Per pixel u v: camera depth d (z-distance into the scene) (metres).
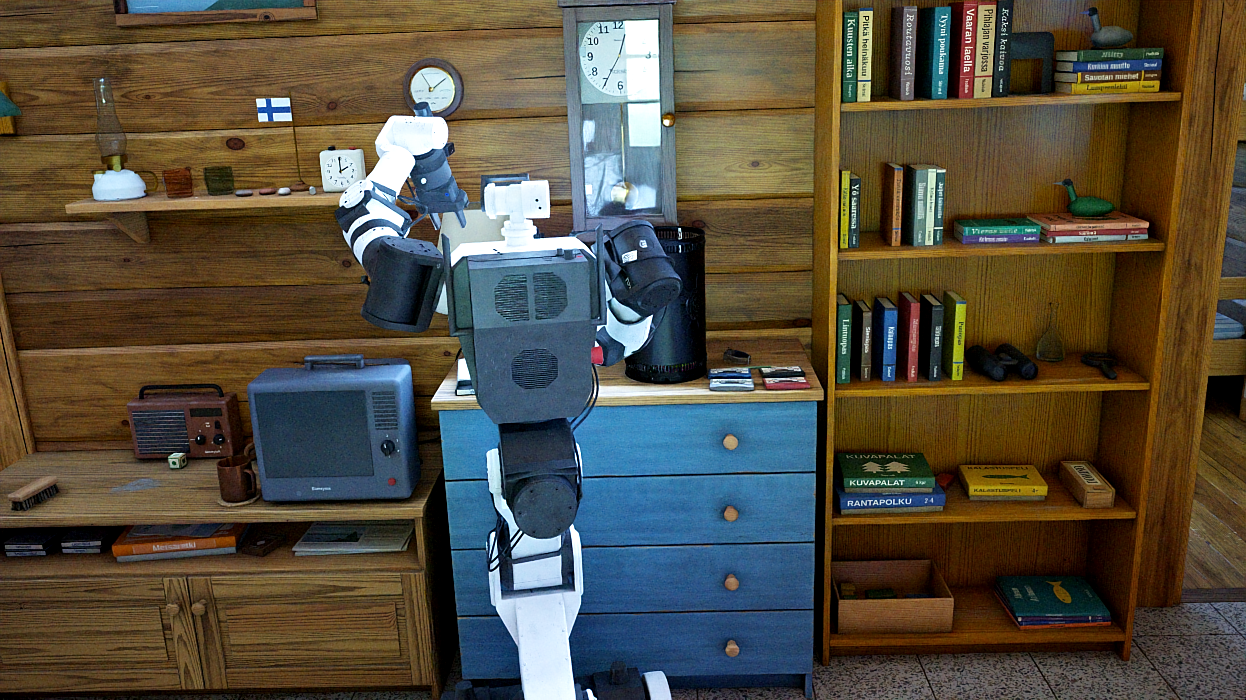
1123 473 2.790
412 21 2.684
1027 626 2.843
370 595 2.658
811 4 2.653
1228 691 2.684
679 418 2.490
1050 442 2.951
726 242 2.827
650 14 2.551
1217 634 2.938
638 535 2.577
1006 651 2.883
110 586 2.658
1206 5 2.614
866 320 2.660
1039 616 2.844
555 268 1.754
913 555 3.056
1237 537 3.483
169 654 2.718
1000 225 2.593
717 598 2.620
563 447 1.900
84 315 2.919
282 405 2.523
